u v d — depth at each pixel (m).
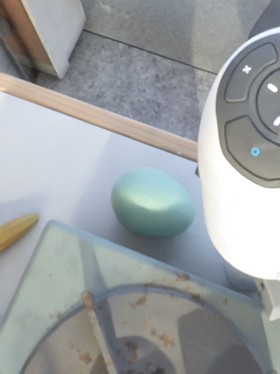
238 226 0.330
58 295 0.522
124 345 0.502
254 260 0.377
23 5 1.295
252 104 0.291
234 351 0.496
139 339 0.504
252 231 0.325
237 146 0.288
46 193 0.638
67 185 0.641
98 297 0.519
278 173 0.280
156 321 0.508
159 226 0.574
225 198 0.312
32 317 0.515
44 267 0.532
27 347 0.506
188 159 0.649
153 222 0.572
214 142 0.297
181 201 0.582
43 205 0.633
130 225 0.579
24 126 0.670
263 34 0.308
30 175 0.647
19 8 1.317
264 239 0.329
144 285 0.523
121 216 0.581
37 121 0.672
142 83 1.604
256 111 0.289
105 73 1.620
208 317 0.508
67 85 1.609
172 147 0.653
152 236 0.584
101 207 0.629
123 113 1.570
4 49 1.424
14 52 1.576
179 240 0.613
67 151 0.656
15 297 0.524
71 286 0.525
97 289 0.523
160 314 0.510
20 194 0.638
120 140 0.659
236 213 0.315
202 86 1.594
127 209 0.574
